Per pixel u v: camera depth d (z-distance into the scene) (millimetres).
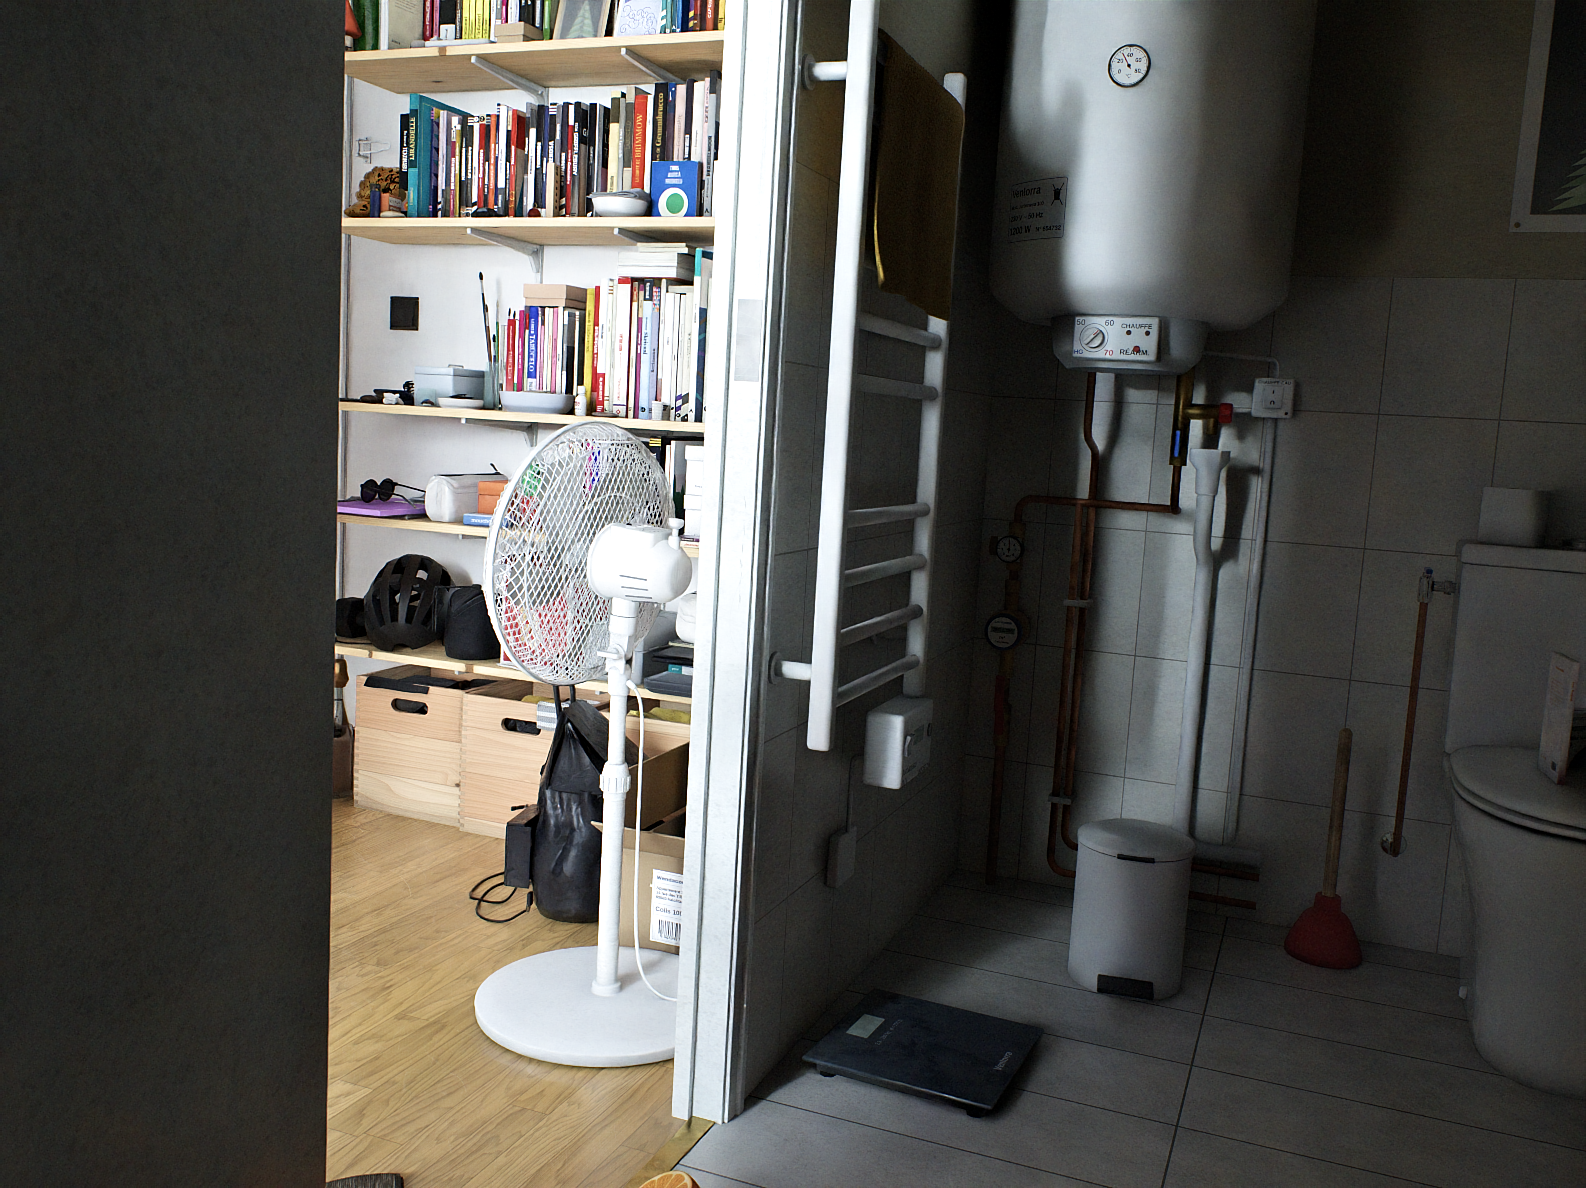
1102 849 2256
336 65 829
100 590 652
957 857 2882
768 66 1630
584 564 2021
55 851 635
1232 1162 1764
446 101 3190
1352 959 2453
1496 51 2383
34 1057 632
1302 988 2351
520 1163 1667
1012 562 2667
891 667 2020
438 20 2953
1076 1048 2069
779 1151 1728
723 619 1718
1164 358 2247
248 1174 826
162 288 681
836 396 1709
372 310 3322
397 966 2227
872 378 1804
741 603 1707
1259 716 2632
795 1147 1740
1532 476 2421
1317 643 2581
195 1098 764
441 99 3195
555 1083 1870
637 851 2059
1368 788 2570
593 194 2749
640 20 2747
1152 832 2299
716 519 1697
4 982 609
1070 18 2146
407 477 3328
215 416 734
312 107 806
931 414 2097
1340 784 2464
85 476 636
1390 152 2460
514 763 2887
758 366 1669
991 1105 1816
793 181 1674
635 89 2823
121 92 640
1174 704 2690
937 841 2709
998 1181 1688
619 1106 1818
